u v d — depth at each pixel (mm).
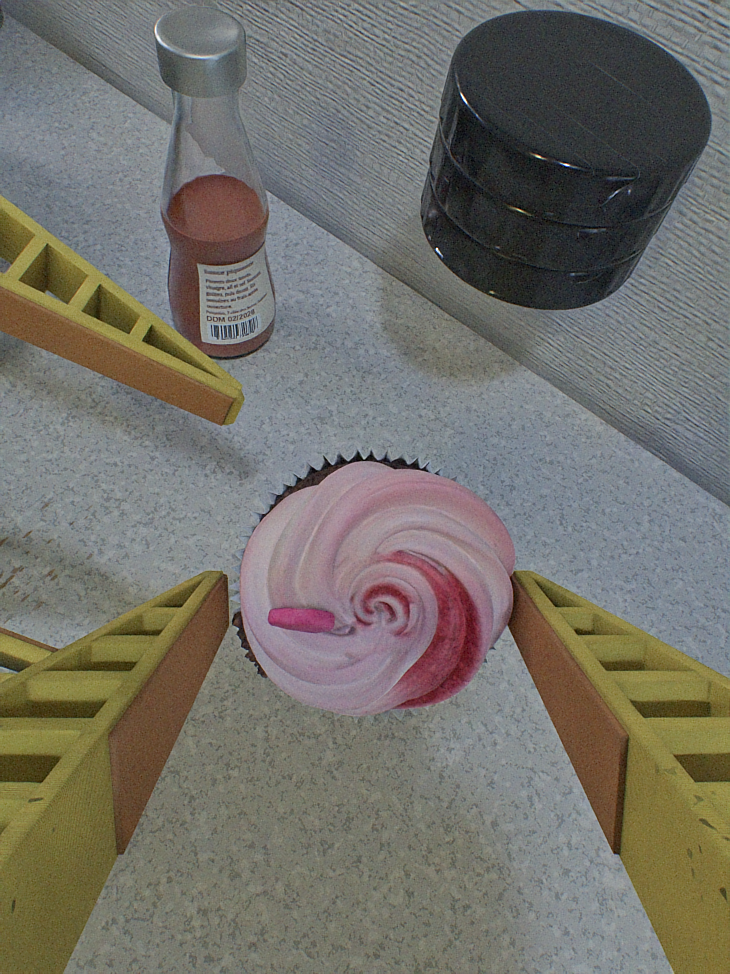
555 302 257
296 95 409
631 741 91
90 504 350
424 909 284
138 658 122
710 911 70
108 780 92
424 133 370
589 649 122
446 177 243
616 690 103
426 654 153
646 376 382
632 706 98
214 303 362
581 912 290
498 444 395
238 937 272
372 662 149
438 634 151
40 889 73
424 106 359
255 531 152
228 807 293
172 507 354
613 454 401
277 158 456
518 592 155
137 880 277
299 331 417
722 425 371
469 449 391
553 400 414
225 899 277
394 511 144
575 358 406
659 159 214
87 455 363
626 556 371
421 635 147
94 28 488
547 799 309
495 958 278
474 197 234
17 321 171
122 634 130
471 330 433
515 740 319
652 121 223
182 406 183
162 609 139
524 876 294
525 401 412
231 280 353
